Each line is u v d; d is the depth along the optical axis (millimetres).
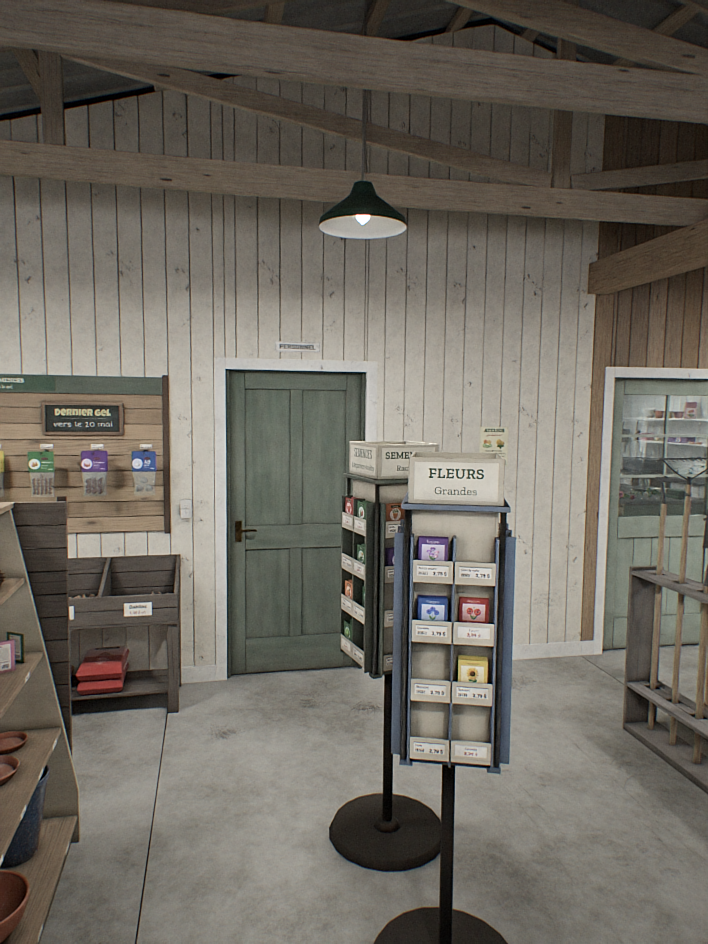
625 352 4886
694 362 5007
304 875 2654
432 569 1935
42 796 2567
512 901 2533
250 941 2333
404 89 2202
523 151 4591
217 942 2329
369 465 2664
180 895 2545
